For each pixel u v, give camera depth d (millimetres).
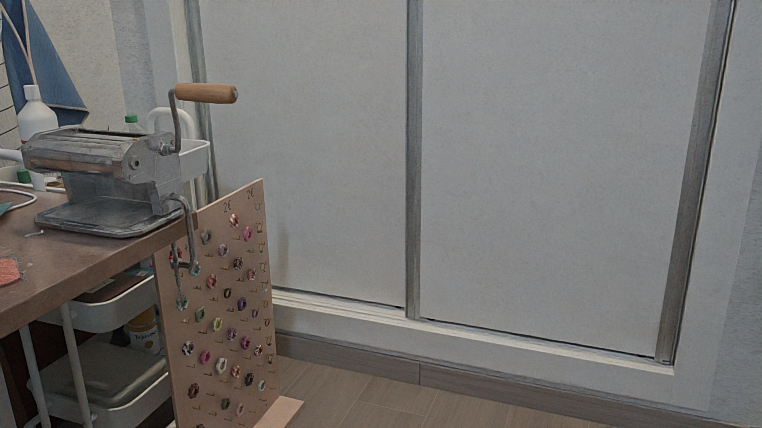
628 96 1357
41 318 1326
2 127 1369
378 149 1651
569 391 1604
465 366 1700
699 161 1351
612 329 1540
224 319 1394
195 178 1609
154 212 911
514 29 1396
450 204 1587
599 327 1550
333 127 1677
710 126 1313
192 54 1755
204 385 1347
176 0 1679
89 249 828
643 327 1510
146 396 1401
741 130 1270
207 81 1772
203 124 1828
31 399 1537
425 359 1739
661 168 1380
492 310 1640
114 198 988
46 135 903
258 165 1802
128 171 833
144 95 1792
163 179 902
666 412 1523
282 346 1895
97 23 1700
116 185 983
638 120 1365
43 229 900
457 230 1603
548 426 1588
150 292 1379
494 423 1601
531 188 1499
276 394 1674
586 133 1413
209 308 1334
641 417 1550
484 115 1482
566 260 1525
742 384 1447
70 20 1615
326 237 1798
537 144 1460
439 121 1527
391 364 1771
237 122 1780
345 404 1681
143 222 887
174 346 1234
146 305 1374
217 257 1342
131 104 1820
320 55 1624
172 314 1217
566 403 1612
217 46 1724
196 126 1819
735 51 1230
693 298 1412
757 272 1357
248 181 1832
